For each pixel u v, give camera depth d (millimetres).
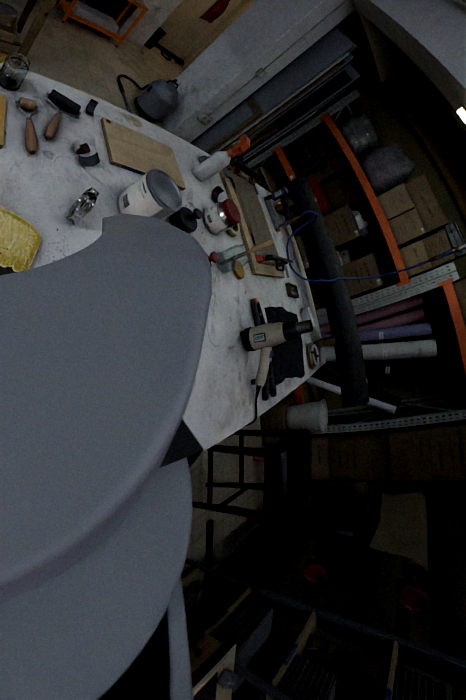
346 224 1846
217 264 893
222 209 887
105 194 756
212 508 1035
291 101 1965
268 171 3119
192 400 618
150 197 662
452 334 991
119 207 753
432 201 1122
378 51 1405
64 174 716
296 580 726
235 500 1461
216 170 994
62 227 645
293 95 1915
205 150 2843
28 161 679
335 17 1316
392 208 1442
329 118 1954
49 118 782
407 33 757
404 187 1339
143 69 3525
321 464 1436
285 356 927
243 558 886
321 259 1202
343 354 986
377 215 1544
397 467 871
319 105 1959
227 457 1596
